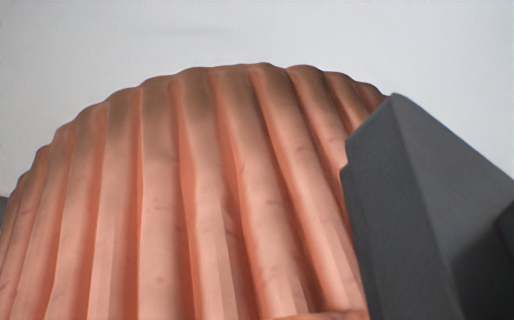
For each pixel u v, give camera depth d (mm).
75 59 312
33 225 109
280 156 105
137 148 109
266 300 88
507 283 67
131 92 116
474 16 304
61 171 113
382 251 67
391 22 305
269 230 93
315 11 301
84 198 106
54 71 316
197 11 300
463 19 304
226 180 102
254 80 115
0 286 106
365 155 76
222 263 90
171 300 88
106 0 297
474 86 323
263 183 99
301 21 304
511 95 326
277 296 87
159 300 88
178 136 108
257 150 103
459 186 75
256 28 305
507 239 71
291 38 308
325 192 99
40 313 98
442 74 320
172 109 112
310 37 308
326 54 313
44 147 121
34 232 107
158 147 106
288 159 103
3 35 305
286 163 103
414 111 81
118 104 114
